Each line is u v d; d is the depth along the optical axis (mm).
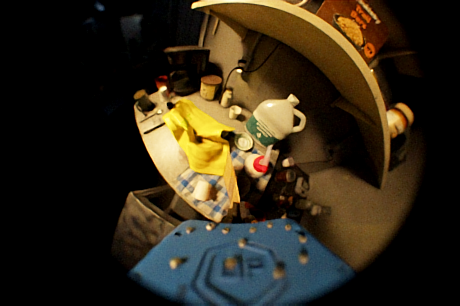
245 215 59
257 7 57
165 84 318
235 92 529
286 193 355
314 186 408
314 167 486
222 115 447
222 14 116
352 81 63
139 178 409
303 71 249
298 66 249
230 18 143
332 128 281
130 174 344
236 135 379
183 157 252
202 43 373
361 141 162
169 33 404
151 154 189
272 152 430
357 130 169
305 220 231
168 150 236
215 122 401
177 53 212
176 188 176
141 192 112
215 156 284
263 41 252
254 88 440
